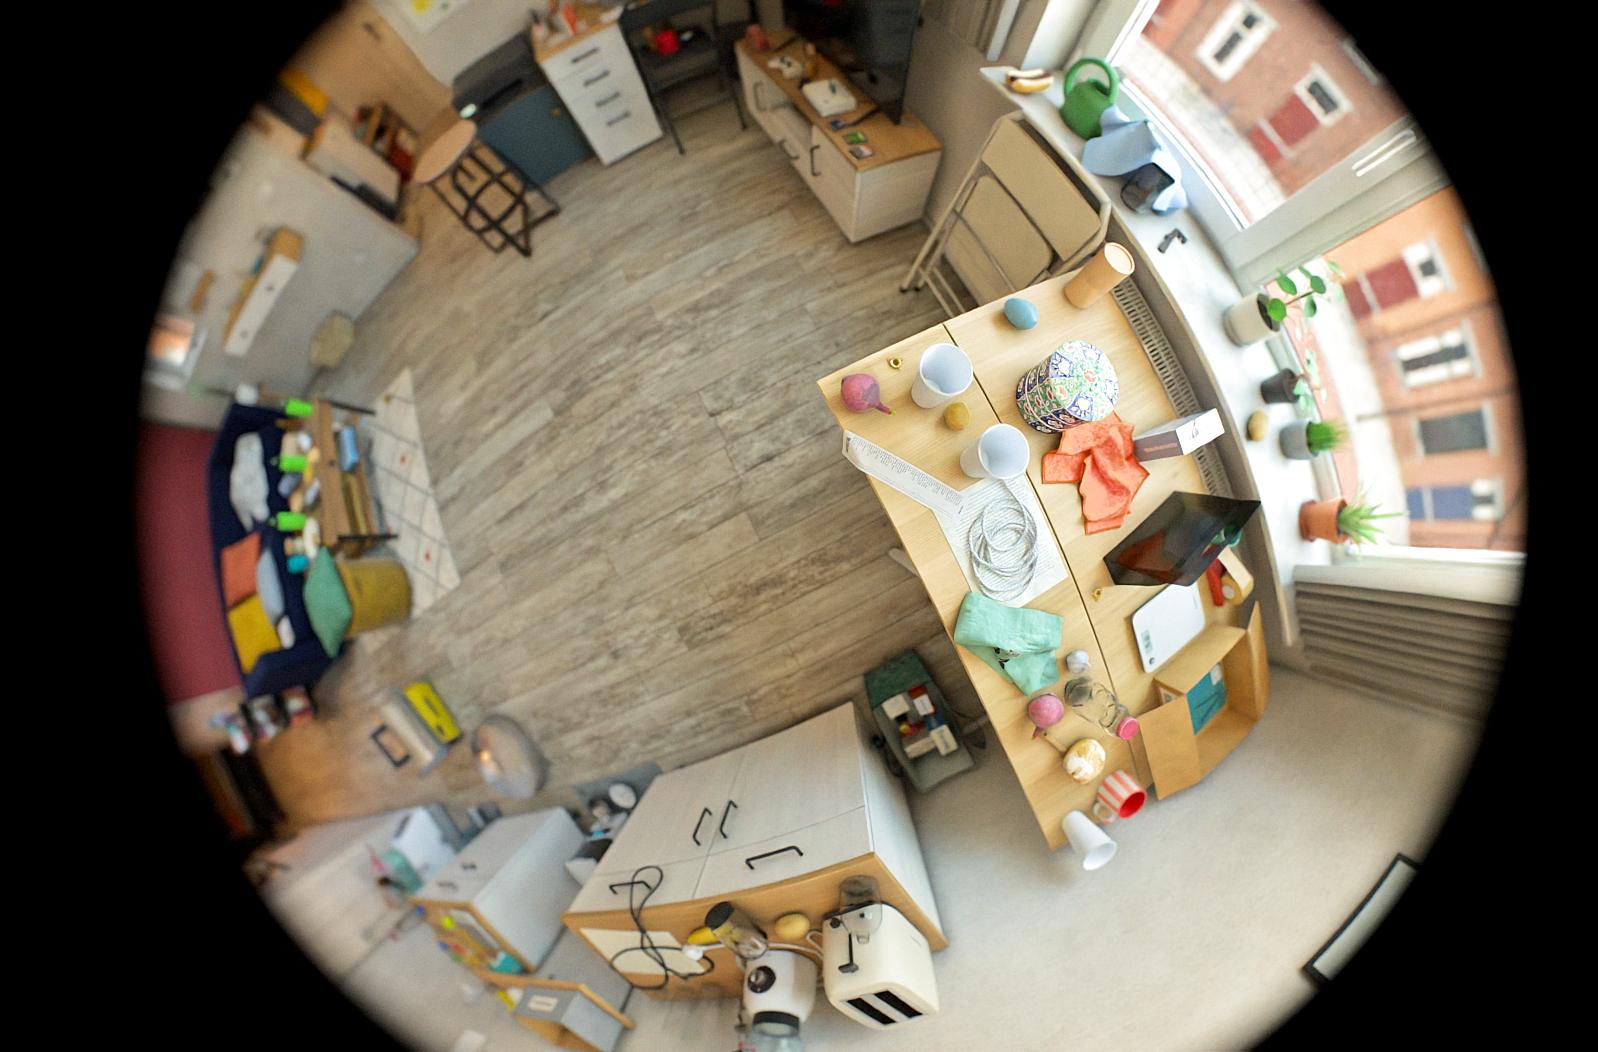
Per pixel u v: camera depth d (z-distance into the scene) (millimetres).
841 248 1494
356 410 1328
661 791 1151
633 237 1501
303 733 1385
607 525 1453
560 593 1443
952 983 463
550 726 1419
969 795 1055
